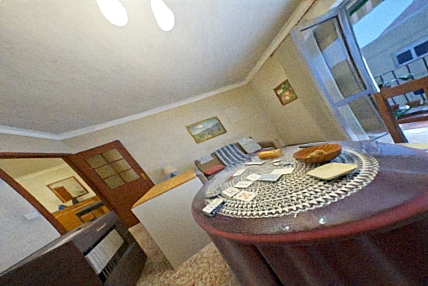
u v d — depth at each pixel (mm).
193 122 3007
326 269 301
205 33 1555
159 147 2810
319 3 1689
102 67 1448
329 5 1640
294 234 291
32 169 3706
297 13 1939
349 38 1684
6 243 1313
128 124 2704
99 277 1008
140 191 2499
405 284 298
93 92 1723
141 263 1275
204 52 1805
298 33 1547
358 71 1725
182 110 2967
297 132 2993
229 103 3239
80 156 2355
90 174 2374
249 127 3328
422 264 300
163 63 1691
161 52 1537
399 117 2502
